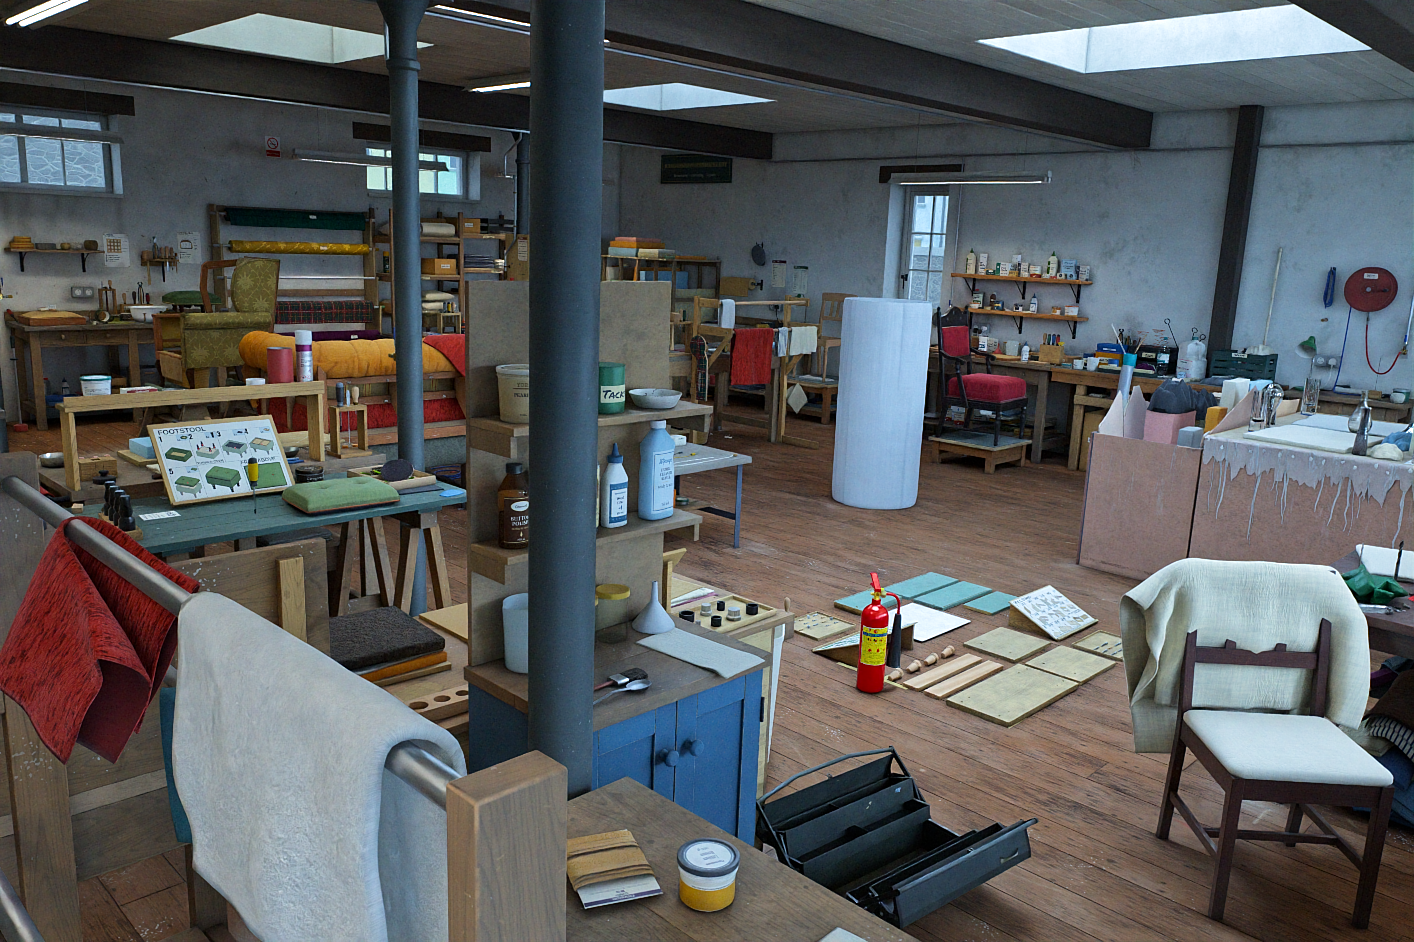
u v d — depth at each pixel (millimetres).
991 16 5596
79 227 9560
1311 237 8279
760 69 5834
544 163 1580
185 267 10249
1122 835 3407
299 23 7938
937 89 6775
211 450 3947
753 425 10071
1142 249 9202
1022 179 8851
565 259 1604
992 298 10198
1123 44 7039
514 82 8191
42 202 9327
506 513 2144
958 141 10313
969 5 5367
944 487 8321
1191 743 3190
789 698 4335
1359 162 7993
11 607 1533
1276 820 3537
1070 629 5217
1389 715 3499
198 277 10349
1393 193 7866
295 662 866
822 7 5544
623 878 1509
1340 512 5320
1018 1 5244
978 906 3007
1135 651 3371
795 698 4337
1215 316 8714
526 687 2161
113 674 1310
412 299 4500
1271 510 5546
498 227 12181
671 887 1513
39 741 1590
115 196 9698
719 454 6363
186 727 1007
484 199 12433
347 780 769
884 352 7302
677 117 10773
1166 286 9098
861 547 6562
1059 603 5403
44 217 9357
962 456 9592
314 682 830
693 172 12824
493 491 2212
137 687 1309
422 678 2525
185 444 3899
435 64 7971
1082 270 9490
